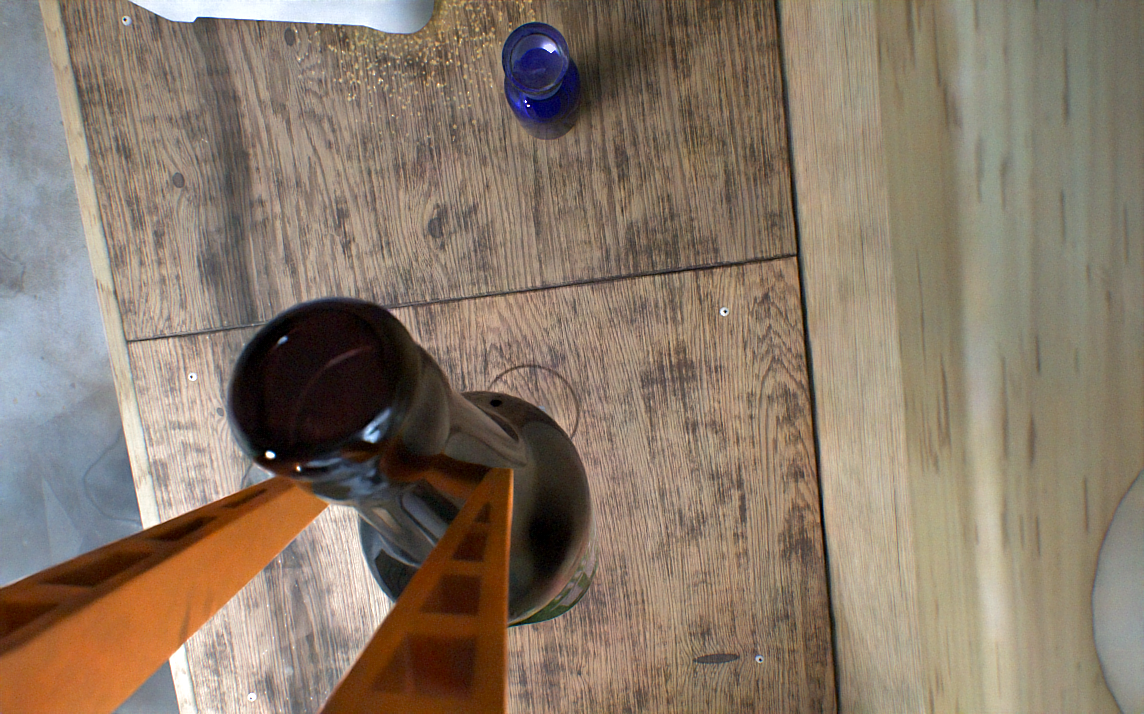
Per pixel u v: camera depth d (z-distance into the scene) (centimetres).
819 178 43.6
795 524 50.7
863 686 47.0
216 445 53.6
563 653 53.3
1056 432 7.7
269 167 50.7
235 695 56.0
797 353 49.3
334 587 54.2
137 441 54.0
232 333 52.4
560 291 50.1
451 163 49.6
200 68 50.3
